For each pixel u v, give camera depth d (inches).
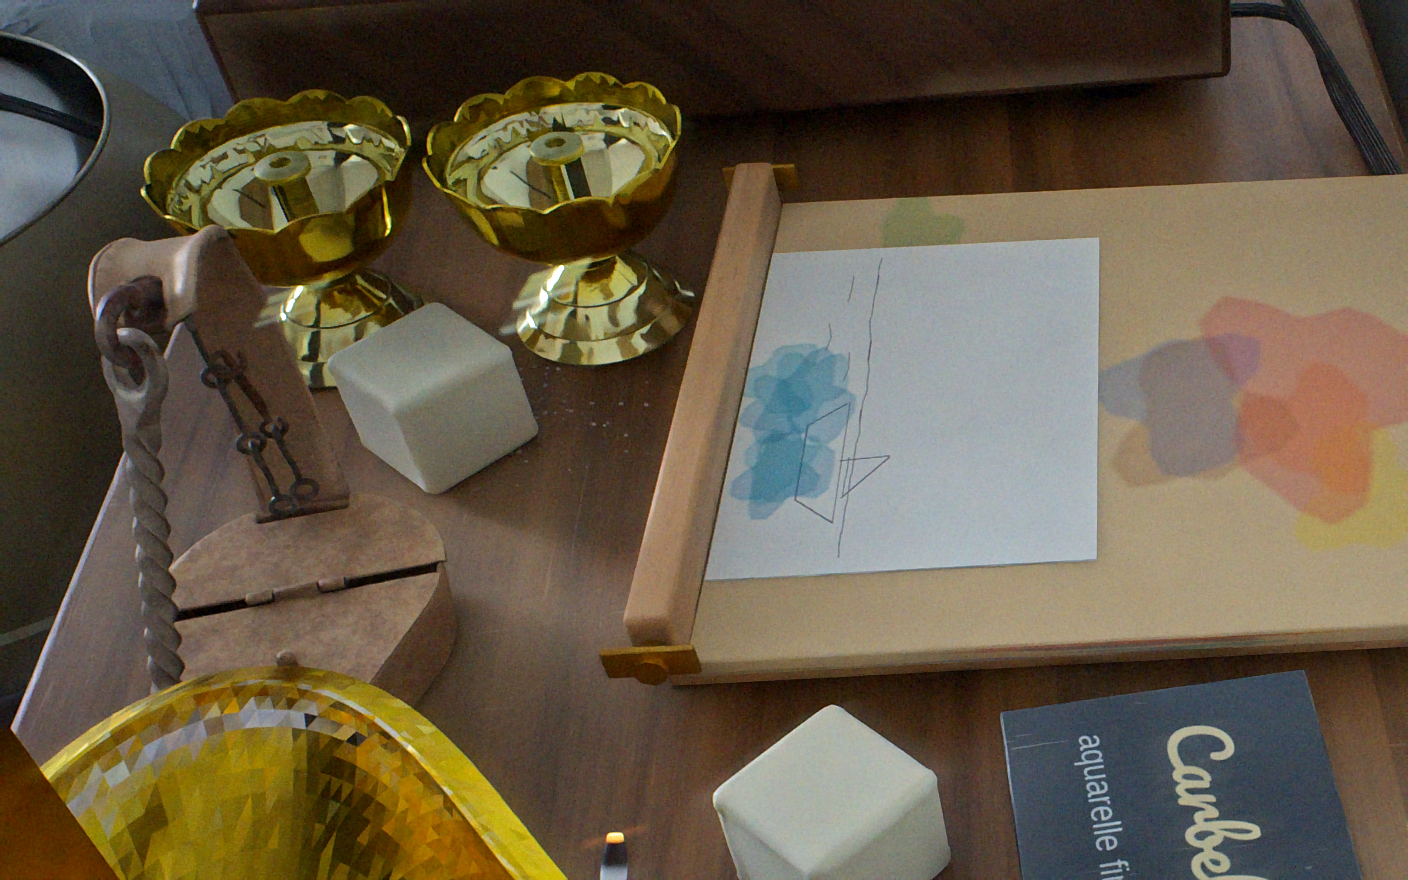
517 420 22.72
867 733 18.14
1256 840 17.91
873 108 28.35
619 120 24.21
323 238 22.12
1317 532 20.76
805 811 17.48
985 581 20.34
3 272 31.97
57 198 32.88
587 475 22.73
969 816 19.24
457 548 21.86
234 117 23.47
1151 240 24.55
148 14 48.29
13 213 32.77
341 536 20.51
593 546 21.89
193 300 17.19
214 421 23.37
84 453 32.93
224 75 25.22
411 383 21.68
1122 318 23.44
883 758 17.92
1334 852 17.82
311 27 24.92
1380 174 26.78
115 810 16.15
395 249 25.85
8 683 34.15
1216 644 19.84
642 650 19.12
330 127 23.89
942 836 18.35
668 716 20.13
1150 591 20.19
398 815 16.26
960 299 23.71
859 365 22.85
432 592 19.93
